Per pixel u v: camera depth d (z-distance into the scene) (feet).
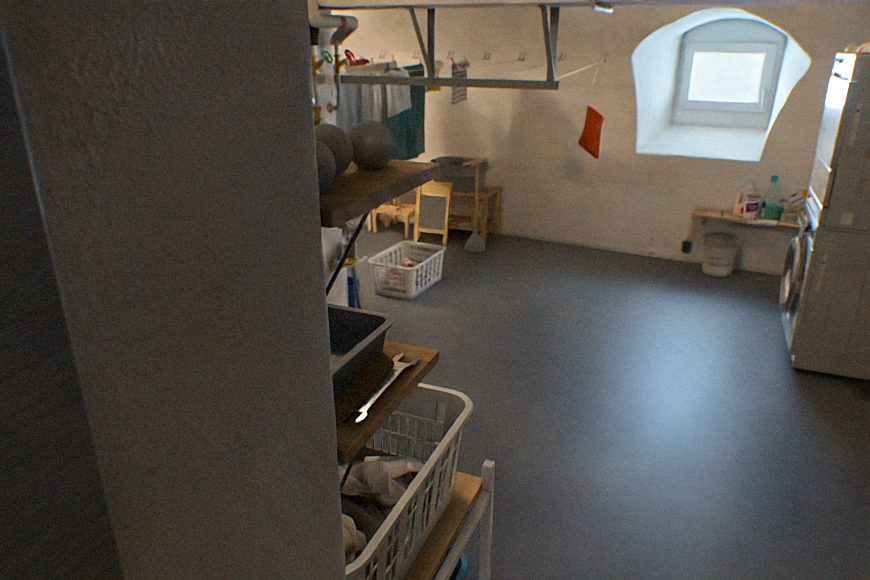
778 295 15.805
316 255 1.990
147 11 1.283
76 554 1.138
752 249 17.264
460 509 4.275
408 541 3.654
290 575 2.107
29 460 1.027
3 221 0.935
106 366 1.307
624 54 16.429
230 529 1.765
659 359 12.654
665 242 18.288
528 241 19.919
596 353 12.887
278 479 1.958
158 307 1.419
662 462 9.592
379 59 19.539
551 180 19.317
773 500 8.811
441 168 19.226
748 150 16.958
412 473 4.360
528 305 15.179
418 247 19.327
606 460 9.634
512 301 15.406
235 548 1.802
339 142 2.377
